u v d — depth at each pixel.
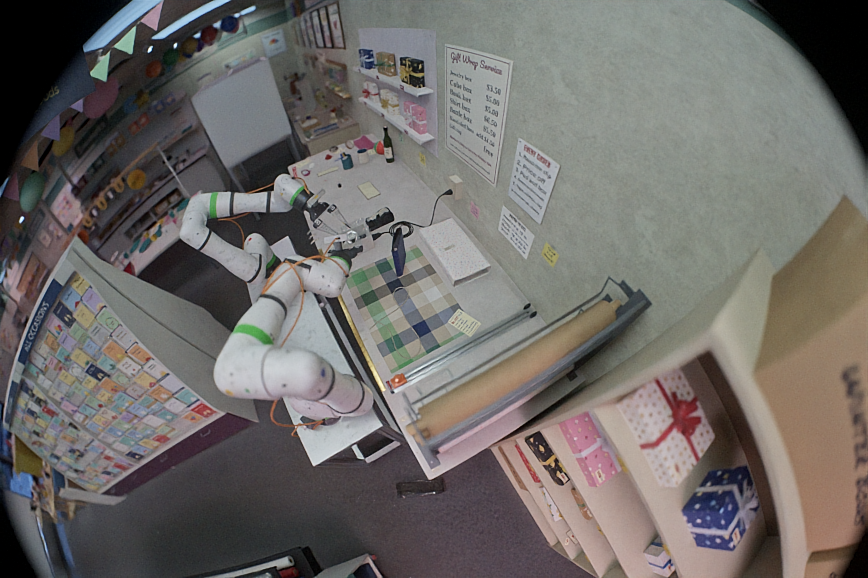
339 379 0.684
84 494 0.927
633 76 0.343
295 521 1.681
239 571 1.299
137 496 1.559
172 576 1.263
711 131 0.275
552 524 1.305
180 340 1.347
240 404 1.820
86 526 1.103
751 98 0.136
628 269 0.711
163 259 2.849
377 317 1.302
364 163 1.843
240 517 1.652
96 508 1.314
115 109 1.334
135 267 1.841
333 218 1.591
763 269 0.273
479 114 0.884
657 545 0.628
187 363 1.347
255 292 1.389
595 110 0.501
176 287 2.597
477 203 1.298
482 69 0.702
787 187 0.175
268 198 1.052
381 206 1.617
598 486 0.723
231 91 1.466
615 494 0.757
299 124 2.306
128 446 1.202
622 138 0.491
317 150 2.272
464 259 1.358
